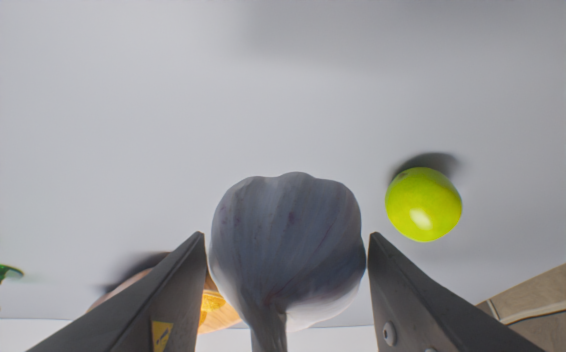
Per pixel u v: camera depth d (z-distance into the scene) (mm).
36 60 177
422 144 253
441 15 166
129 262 423
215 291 374
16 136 226
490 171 286
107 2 154
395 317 67
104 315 51
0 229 344
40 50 172
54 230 348
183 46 178
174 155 253
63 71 185
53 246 382
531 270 538
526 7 162
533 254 472
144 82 196
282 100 214
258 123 230
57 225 339
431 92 211
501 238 412
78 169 261
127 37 171
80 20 160
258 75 197
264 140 244
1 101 200
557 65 193
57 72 185
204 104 214
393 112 225
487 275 542
